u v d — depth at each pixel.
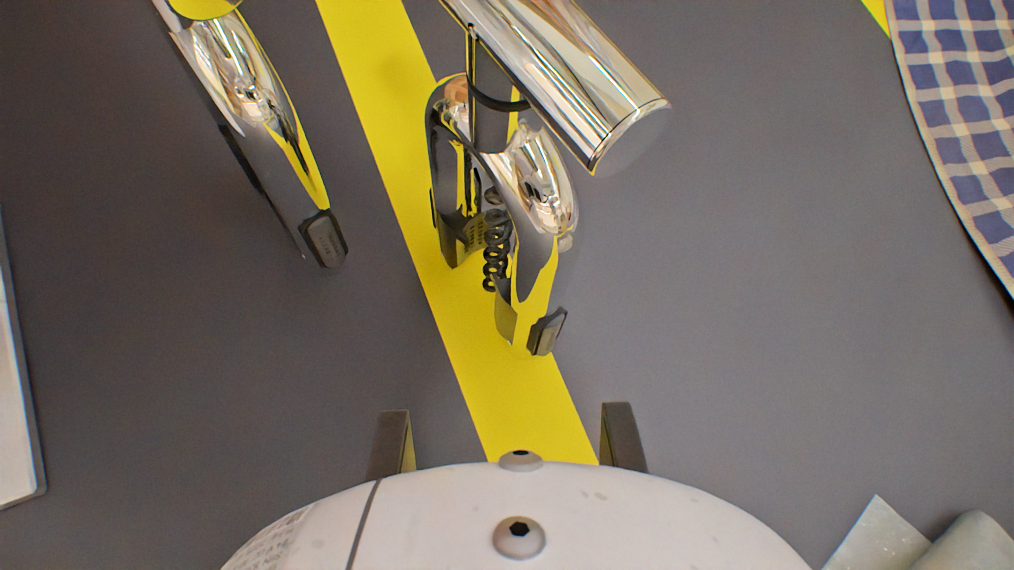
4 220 0.277
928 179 0.300
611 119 0.113
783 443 0.257
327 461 0.248
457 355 0.264
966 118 0.310
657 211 0.289
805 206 0.293
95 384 0.255
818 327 0.273
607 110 0.113
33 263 0.271
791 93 0.313
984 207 0.292
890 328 0.274
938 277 0.283
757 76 0.316
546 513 0.065
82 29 0.311
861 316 0.276
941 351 0.272
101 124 0.294
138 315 0.265
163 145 0.292
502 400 0.258
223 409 0.253
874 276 0.282
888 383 0.266
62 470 0.244
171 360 0.259
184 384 0.256
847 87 0.316
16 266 0.270
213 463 0.246
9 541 0.235
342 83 0.306
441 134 0.181
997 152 0.303
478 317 0.269
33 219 0.277
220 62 0.170
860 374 0.267
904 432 0.260
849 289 0.280
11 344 0.250
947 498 0.252
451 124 0.169
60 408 0.251
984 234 0.287
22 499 0.235
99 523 0.238
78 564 0.233
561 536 0.062
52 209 0.279
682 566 0.061
